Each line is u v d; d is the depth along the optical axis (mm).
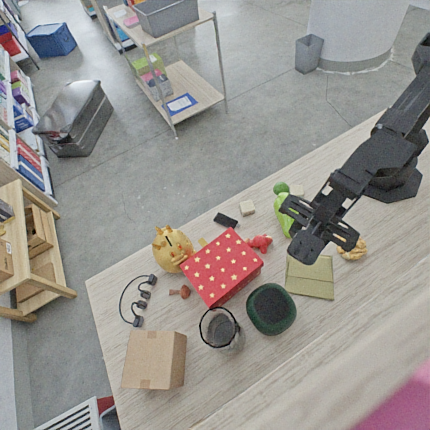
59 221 2049
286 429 90
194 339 596
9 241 1422
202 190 1992
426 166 760
